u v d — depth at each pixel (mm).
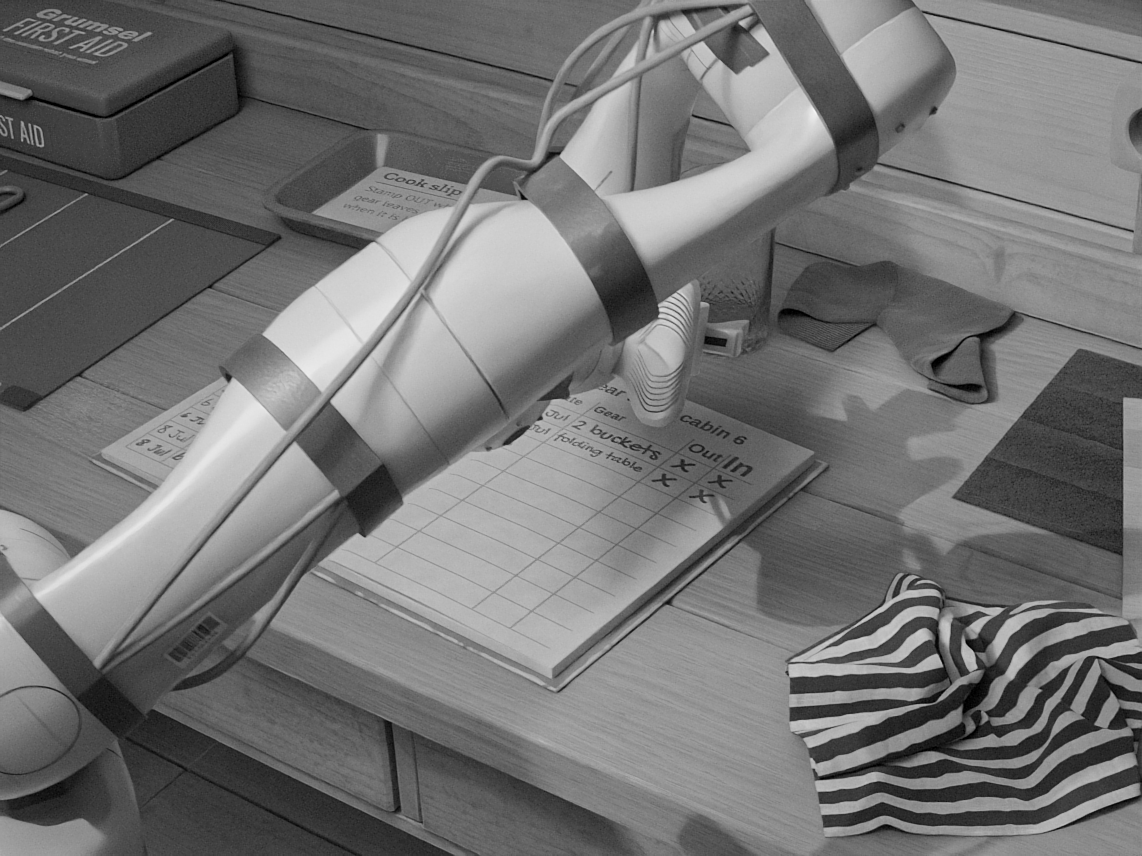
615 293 860
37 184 1859
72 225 1791
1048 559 1370
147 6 2022
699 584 1360
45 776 847
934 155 1721
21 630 813
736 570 1371
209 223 1781
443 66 1975
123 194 1832
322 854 2125
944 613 1270
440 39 1962
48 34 1939
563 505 1411
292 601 1356
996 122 1674
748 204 867
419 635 1324
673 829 1209
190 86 1903
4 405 1560
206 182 1856
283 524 844
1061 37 1605
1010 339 1599
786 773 1210
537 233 857
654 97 951
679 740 1237
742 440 1471
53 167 1893
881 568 1368
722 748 1230
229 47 1931
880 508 1423
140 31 1935
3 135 1917
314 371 841
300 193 1791
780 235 1720
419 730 1301
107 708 838
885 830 1169
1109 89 1603
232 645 1374
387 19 1988
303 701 1428
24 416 1547
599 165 981
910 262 1661
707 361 1584
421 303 845
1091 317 1590
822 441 1491
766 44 870
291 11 2054
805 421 1513
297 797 2196
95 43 1916
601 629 1308
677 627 1324
